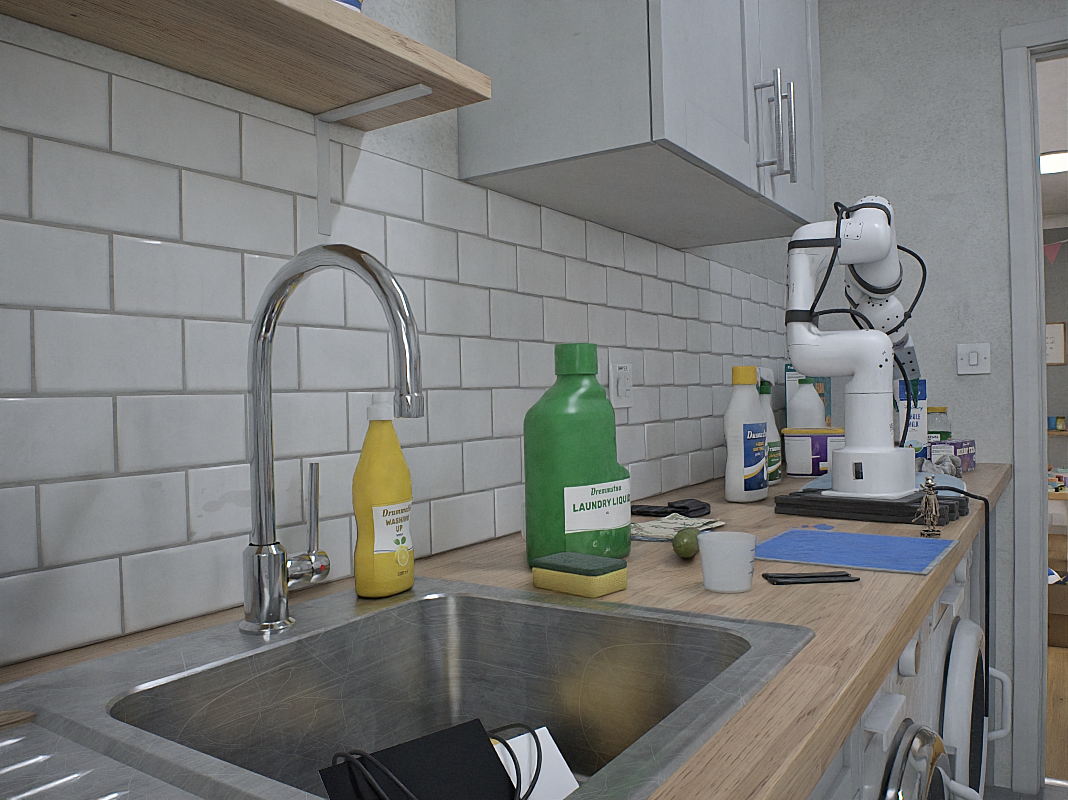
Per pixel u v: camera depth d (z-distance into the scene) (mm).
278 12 726
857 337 1417
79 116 755
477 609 929
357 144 1065
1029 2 2190
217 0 698
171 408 835
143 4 698
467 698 927
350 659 827
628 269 1683
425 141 1176
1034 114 2230
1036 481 2206
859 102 2446
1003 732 1742
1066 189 5397
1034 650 2213
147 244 814
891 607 832
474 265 1257
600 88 1100
